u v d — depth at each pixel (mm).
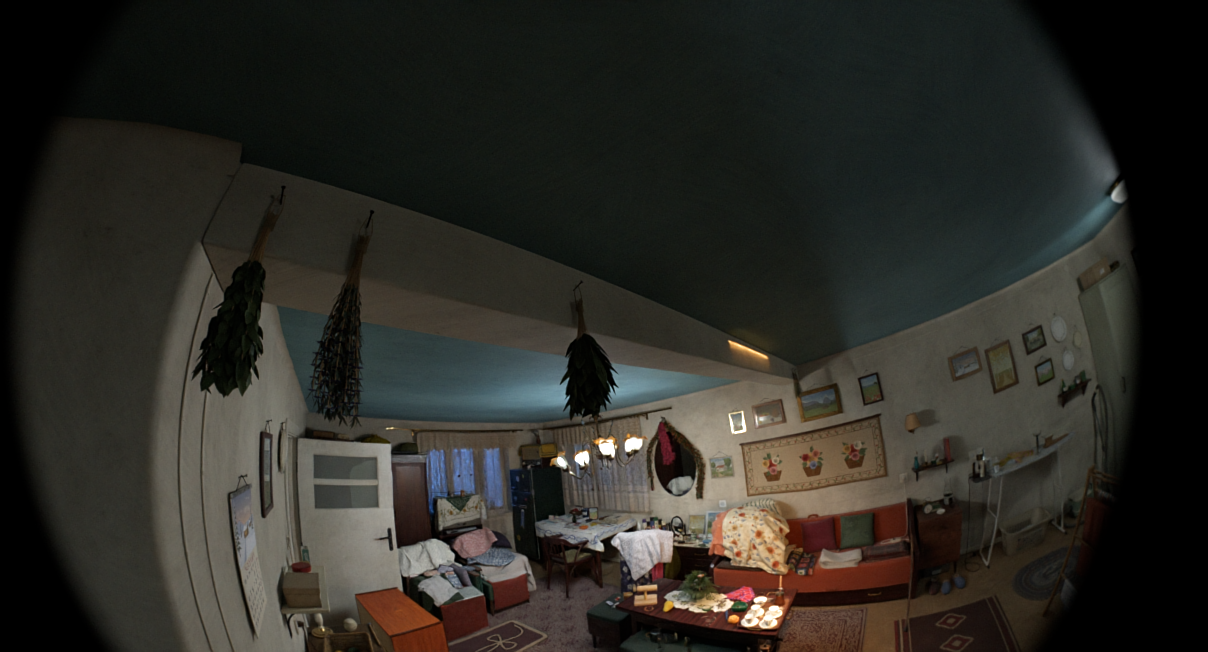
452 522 3609
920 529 1367
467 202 549
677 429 3888
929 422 1764
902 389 2043
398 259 494
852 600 1460
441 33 256
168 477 179
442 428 4595
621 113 401
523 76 333
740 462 3192
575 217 627
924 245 724
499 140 430
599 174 519
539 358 1599
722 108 385
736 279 945
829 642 1162
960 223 567
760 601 1444
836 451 2432
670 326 1076
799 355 2375
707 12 245
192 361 283
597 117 407
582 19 263
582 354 680
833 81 299
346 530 2079
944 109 252
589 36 286
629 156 483
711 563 2565
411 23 233
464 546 3185
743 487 3091
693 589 1830
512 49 294
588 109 393
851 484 2231
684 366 1303
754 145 450
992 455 1138
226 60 158
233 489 449
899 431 1988
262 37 163
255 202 328
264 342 795
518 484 4802
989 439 1206
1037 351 870
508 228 638
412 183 480
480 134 414
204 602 161
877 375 2255
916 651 560
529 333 752
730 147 459
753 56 294
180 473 211
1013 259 739
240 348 259
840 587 1574
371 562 2115
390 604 1632
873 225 648
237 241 302
